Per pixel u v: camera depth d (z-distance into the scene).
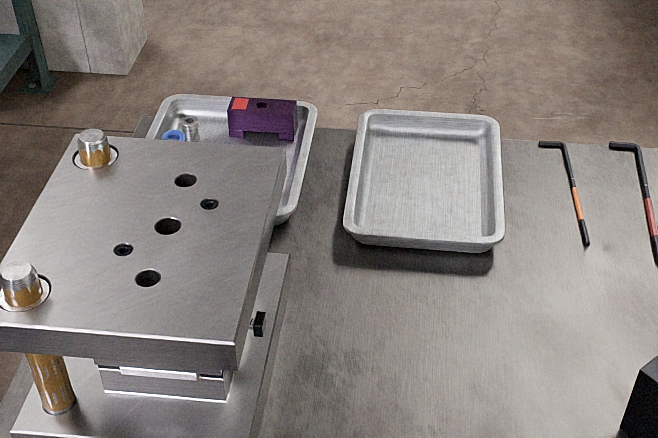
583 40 2.474
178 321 0.484
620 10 2.607
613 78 2.322
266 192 0.569
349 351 0.634
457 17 2.579
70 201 0.562
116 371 0.556
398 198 0.759
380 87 2.293
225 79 2.324
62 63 2.337
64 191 0.570
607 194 0.769
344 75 2.338
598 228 0.735
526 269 0.698
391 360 0.628
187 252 0.526
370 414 0.592
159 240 0.534
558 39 2.479
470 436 0.579
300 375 0.618
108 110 2.213
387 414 0.592
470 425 0.585
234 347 0.473
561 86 2.294
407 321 0.656
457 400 0.601
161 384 0.559
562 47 2.445
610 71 2.349
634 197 0.766
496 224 0.706
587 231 0.732
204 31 2.519
